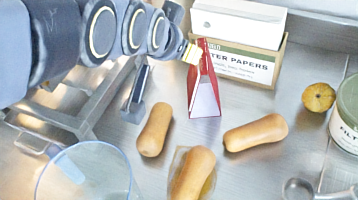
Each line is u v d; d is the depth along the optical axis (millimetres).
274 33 649
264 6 665
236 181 658
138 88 389
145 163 707
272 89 771
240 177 661
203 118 754
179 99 795
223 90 793
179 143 724
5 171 742
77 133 681
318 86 679
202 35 738
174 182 673
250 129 665
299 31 815
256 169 667
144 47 294
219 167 679
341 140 645
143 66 382
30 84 163
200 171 628
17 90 150
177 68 854
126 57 764
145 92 821
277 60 693
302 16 779
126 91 831
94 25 192
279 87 776
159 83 832
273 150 686
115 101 817
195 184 618
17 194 705
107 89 716
